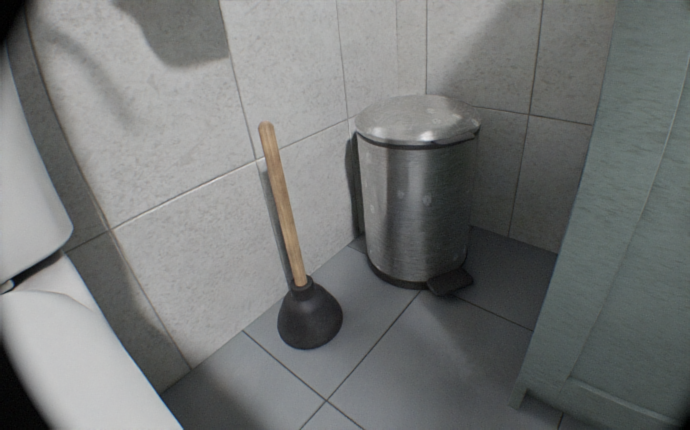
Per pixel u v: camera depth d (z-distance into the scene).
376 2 0.737
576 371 0.388
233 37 0.508
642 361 0.326
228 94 0.530
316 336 0.633
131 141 0.435
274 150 0.494
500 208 0.862
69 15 0.335
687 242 0.256
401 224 0.671
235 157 0.571
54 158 0.366
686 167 0.236
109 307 0.462
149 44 0.418
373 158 0.633
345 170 0.813
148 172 0.464
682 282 0.270
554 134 0.700
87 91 0.376
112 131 0.412
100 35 0.369
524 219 0.832
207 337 0.621
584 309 0.339
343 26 0.681
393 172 0.618
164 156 0.476
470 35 0.718
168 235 0.512
